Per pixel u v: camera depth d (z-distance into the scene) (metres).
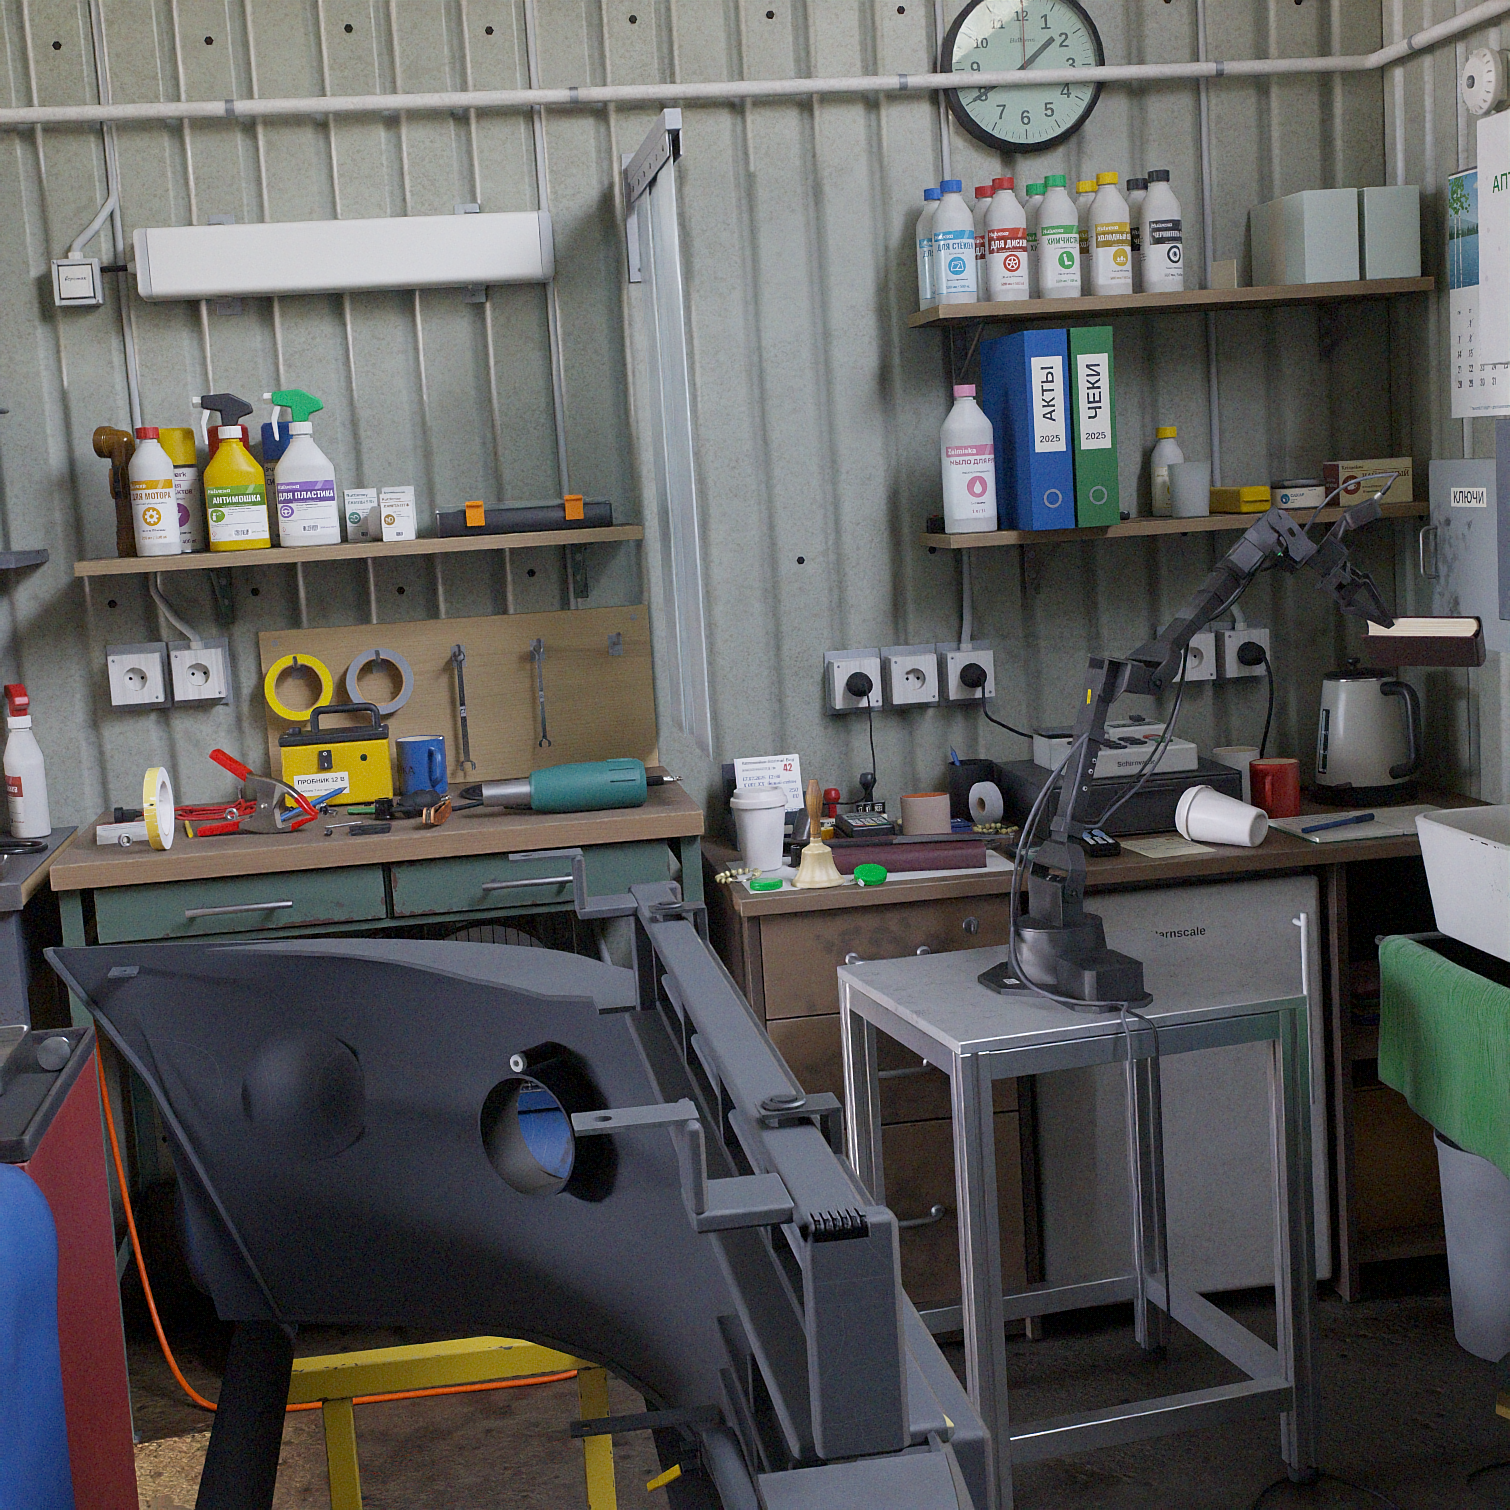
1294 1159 2.901
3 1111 2.026
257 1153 1.883
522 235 3.621
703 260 3.764
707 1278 1.604
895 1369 0.807
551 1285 1.795
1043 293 3.678
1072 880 2.979
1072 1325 3.547
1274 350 3.942
